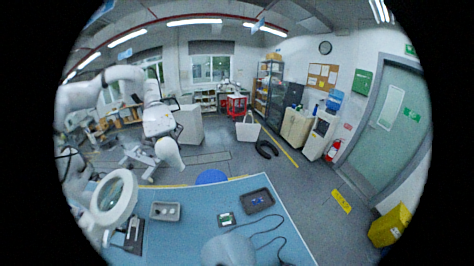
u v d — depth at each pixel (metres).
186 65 2.724
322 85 1.470
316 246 0.466
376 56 0.389
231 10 1.465
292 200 1.036
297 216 0.839
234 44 2.799
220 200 0.418
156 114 0.230
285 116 2.068
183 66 2.705
